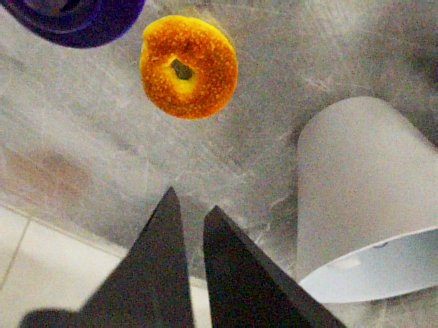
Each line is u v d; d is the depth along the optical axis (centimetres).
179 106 27.2
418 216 17.2
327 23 23.9
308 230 24.3
